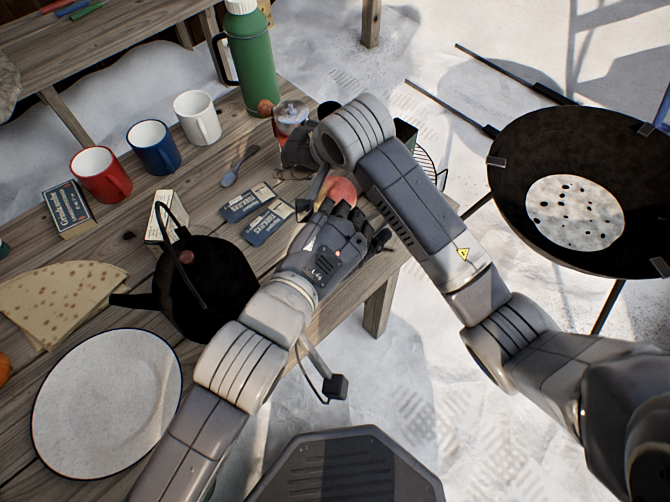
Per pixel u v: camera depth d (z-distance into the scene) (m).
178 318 0.606
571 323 1.459
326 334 0.720
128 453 0.599
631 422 0.223
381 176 0.437
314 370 1.386
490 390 1.349
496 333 0.451
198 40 2.261
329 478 1.010
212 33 1.846
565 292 1.517
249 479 1.231
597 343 0.317
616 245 1.201
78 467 0.590
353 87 2.086
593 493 1.205
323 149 0.501
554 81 2.016
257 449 1.270
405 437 1.283
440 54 2.204
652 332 1.439
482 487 1.216
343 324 1.466
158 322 0.712
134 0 1.692
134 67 2.013
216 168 0.883
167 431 0.361
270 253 0.778
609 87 1.883
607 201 1.279
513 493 1.207
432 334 1.444
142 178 0.871
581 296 1.508
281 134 0.754
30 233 0.806
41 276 0.741
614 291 1.165
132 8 1.665
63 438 0.613
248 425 1.304
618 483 0.240
